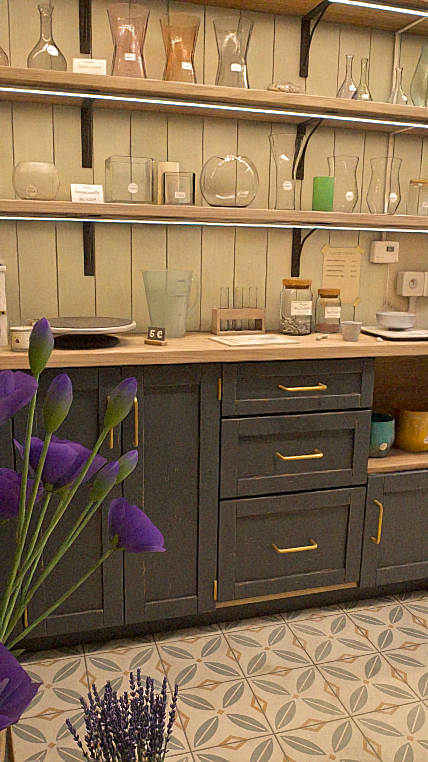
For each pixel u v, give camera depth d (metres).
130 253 1.801
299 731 1.423
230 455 1.668
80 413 1.536
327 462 1.771
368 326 1.975
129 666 1.638
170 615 1.715
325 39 1.836
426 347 1.755
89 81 1.458
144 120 1.736
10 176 1.666
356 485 1.856
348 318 2.048
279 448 1.717
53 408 0.349
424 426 1.956
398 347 1.729
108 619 1.663
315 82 1.854
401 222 1.770
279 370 1.658
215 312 1.826
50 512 1.565
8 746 0.421
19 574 0.370
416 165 2.007
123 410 0.384
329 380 1.718
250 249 1.903
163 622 1.783
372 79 1.904
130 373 1.543
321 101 1.630
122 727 0.700
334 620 1.863
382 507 1.859
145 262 1.818
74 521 1.589
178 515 1.670
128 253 1.799
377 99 1.922
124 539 0.501
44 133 1.669
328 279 1.996
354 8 1.716
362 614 1.896
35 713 1.462
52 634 1.625
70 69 1.654
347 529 1.834
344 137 1.917
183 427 1.622
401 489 1.855
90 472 0.434
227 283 1.904
